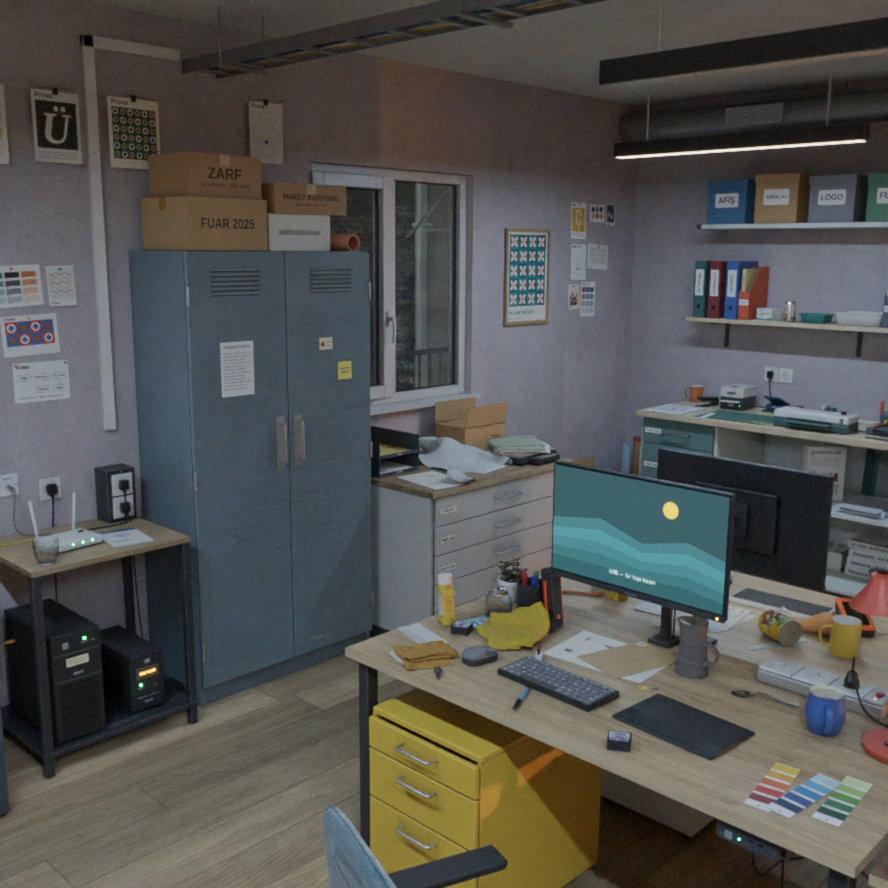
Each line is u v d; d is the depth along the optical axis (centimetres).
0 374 363.5
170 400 384.8
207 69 394.1
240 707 399.7
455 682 250.8
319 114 449.6
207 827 316.8
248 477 397.8
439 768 253.4
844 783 204.1
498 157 538.4
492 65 489.4
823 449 531.0
